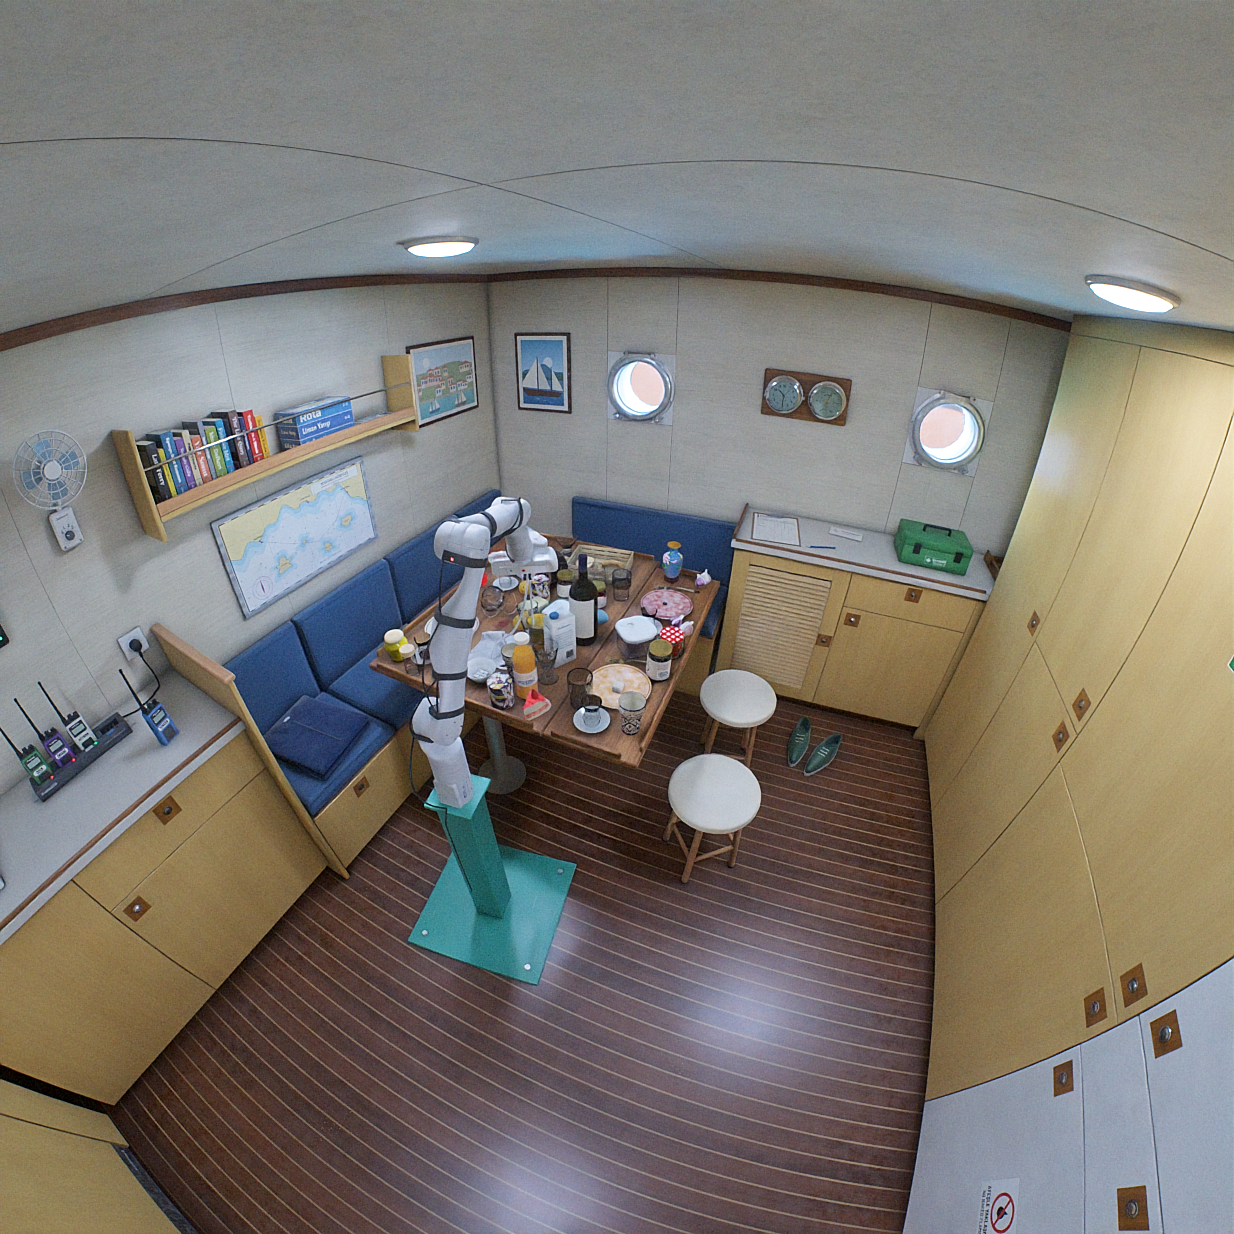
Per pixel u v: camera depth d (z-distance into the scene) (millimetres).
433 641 1050
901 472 2122
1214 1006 289
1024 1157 446
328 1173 780
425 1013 1273
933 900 1528
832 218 691
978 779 1473
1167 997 384
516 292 2475
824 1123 934
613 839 1893
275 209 525
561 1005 1327
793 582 2184
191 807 1103
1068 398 1255
